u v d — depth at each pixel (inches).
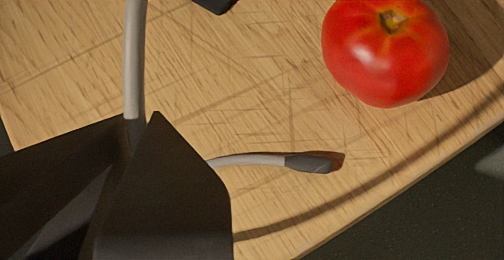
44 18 13.14
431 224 38.50
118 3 12.95
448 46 9.69
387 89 9.58
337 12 9.93
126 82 5.08
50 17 13.12
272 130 11.45
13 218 3.40
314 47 11.92
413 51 9.24
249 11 12.41
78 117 12.13
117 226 2.99
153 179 3.68
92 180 4.71
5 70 12.82
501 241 37.33
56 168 4.00
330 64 10.25
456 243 37.80
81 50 12.68
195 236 2.85
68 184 4.23
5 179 3.69
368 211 10.89
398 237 38.55
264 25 12.24
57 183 4.03
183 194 3.40
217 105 11.78
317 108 11.47
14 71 12.77
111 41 12.64
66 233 4.64
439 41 9.42
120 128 5.33
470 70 11.29
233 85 11.88
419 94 9.79
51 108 12.30
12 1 13.47
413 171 10.80
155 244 2.82
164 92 12.04
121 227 2.97
